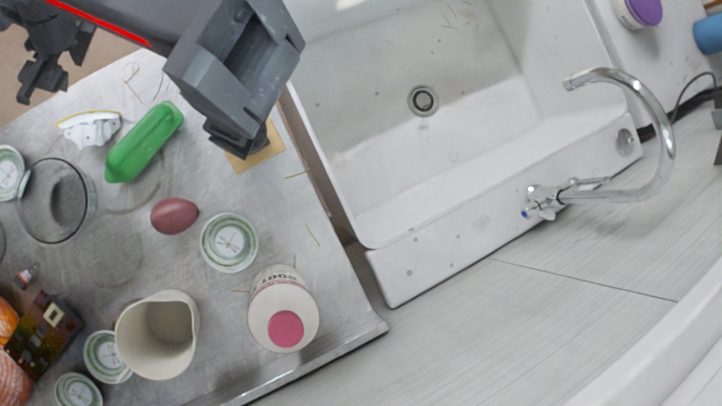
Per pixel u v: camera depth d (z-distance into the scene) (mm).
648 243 521
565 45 953
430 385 467
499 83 1129
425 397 448
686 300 325
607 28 922
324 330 709
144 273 633
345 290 717
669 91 982
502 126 1133
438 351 537
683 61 1004
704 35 979
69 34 360
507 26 1103
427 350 553
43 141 582
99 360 604
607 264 531
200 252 656
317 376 617
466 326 568
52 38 341
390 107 1052
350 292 719
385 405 466
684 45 1008
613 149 861
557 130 1012
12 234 570
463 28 1100
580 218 743
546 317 489
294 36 292
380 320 664
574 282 535
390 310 755
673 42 993
